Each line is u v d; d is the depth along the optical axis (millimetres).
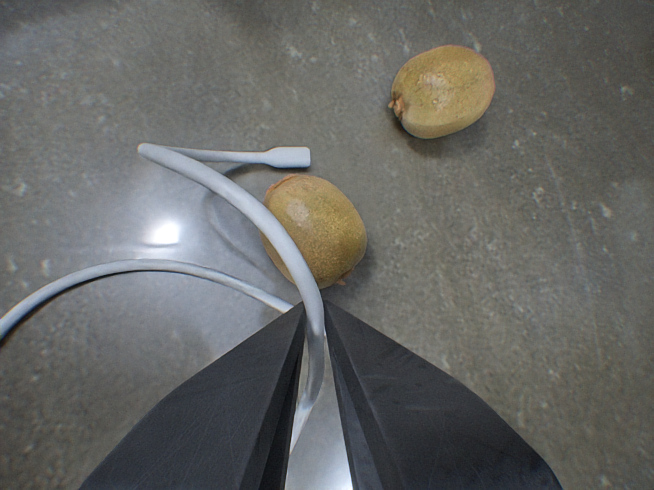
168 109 188
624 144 226
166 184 179
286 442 78
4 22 187
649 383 190
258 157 179
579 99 230
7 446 144
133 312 162
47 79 183
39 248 163
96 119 181
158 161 102
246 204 91
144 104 187
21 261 161
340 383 89
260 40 206
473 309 186
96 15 195
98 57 190
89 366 155
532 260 197
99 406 152
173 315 164
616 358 190
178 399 56
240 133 191
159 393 156
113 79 188
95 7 196
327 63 209
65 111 180
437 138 207
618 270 203
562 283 196
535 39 237
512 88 224
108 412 152
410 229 191
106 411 152
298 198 141
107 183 175
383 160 199
